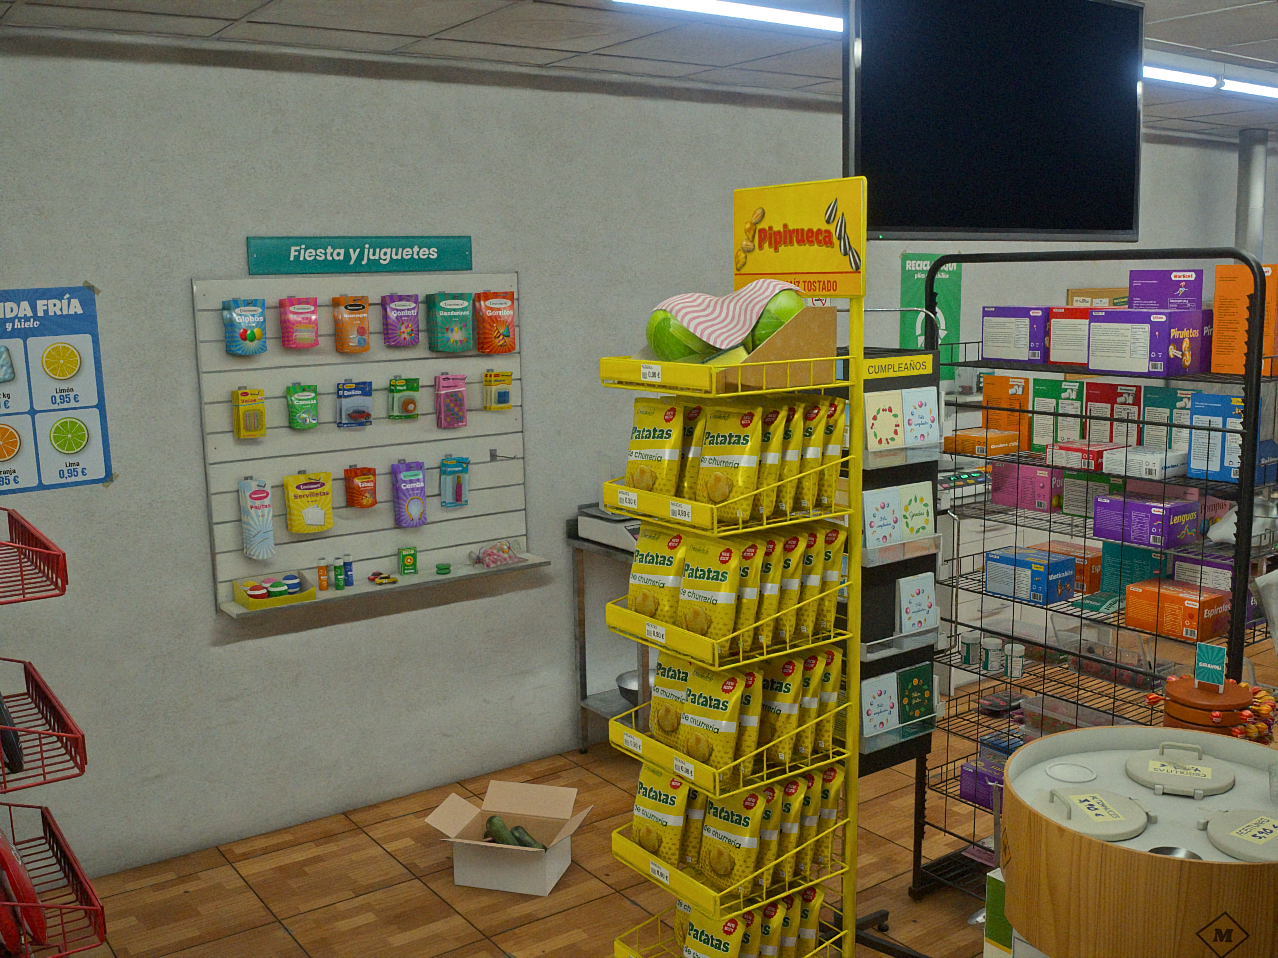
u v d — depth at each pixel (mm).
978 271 5923
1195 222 6960
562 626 4779
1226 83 4548
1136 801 2158
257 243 3907
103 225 3645
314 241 4014
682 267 4900
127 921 3593
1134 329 2880
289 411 3997
